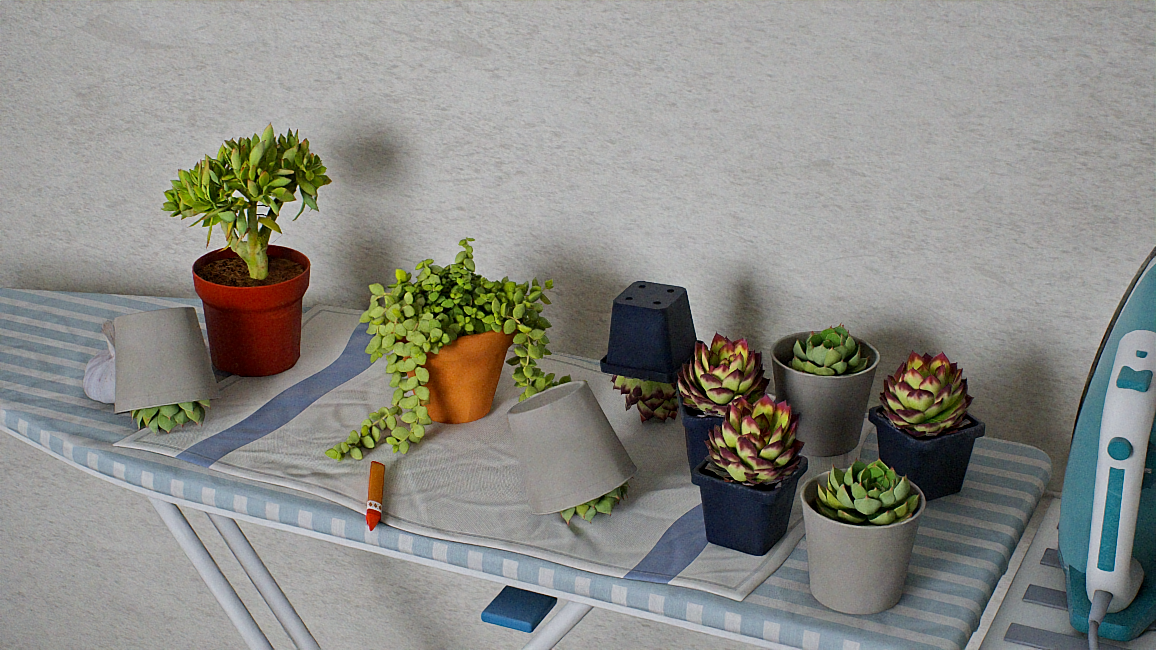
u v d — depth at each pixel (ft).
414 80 6.552
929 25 5.816
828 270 6.223
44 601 8.103
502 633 7.244
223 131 6.921
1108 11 5.602
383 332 5.797
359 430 5.920
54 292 6.774
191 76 6.890
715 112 6.178
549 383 6.099
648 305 5.784
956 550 5.361
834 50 5.956
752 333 6.406
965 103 5.859
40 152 7.270
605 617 7.039
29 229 7.422
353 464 5.737
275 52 6.722
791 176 6.157
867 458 5.807
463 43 6.433
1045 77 5.739
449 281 5.916
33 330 6.509
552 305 6.659
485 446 5.841
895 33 5.865
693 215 6.336
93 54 7.018
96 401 6.072
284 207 6.937
